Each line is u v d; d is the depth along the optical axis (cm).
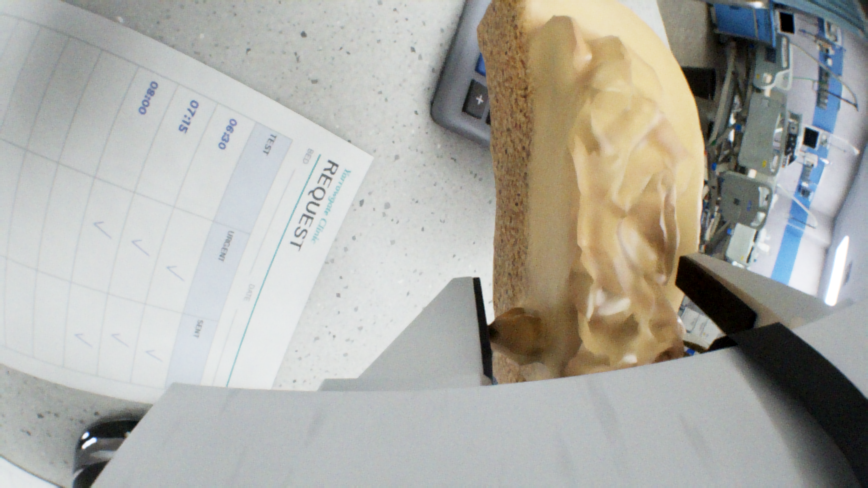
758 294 5.5
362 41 13.3
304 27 11.7
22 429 8.3
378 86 14.6
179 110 10.2
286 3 10.9
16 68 5.1
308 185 14.4
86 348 10.4
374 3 12.8
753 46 221.3
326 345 18.2
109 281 10.5
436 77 16.1
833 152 257.2
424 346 6.1
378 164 16.1
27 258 7.9
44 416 9.3
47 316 8.9
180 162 10.9
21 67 5.3
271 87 12.0
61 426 10.1
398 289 19.8
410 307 20.9
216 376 14.7
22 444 8.3
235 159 12.1
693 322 480.7
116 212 10.0
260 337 15.5
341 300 17.8
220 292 13.6
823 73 182.4
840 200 300.4
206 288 13.2
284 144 13.1
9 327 7.6
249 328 15.0
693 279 7.6
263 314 15.2
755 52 225.5
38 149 7.1
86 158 8.6
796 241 416.1
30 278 8.1
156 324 12.2
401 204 17.8
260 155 12.7
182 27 9.1
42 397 9.2
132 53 8.3
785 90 268.6
